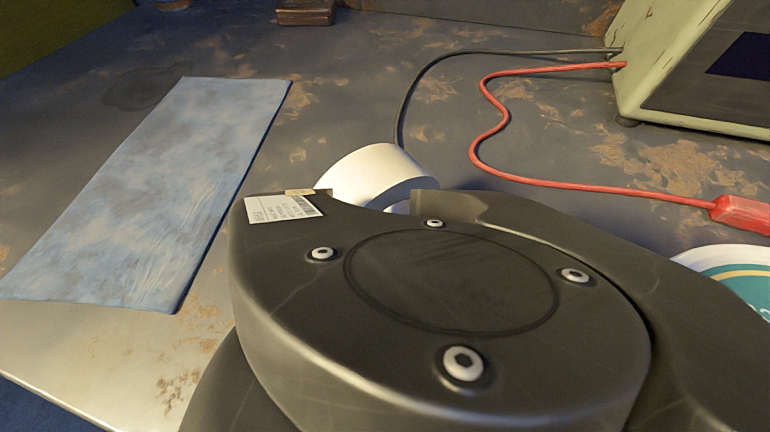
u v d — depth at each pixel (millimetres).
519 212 64
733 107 249
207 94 350
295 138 305
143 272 219
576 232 52
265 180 273
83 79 382
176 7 493
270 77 374
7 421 917
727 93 242
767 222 214
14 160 297
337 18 468
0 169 290
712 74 235
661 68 247
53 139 314
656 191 254
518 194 256
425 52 400
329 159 287
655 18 268
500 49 385
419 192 112
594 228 55
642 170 269
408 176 155
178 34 449
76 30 549
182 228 241
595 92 339
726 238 227
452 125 311
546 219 59
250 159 286
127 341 194
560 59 381
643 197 251
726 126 265
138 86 369
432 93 345
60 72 393
